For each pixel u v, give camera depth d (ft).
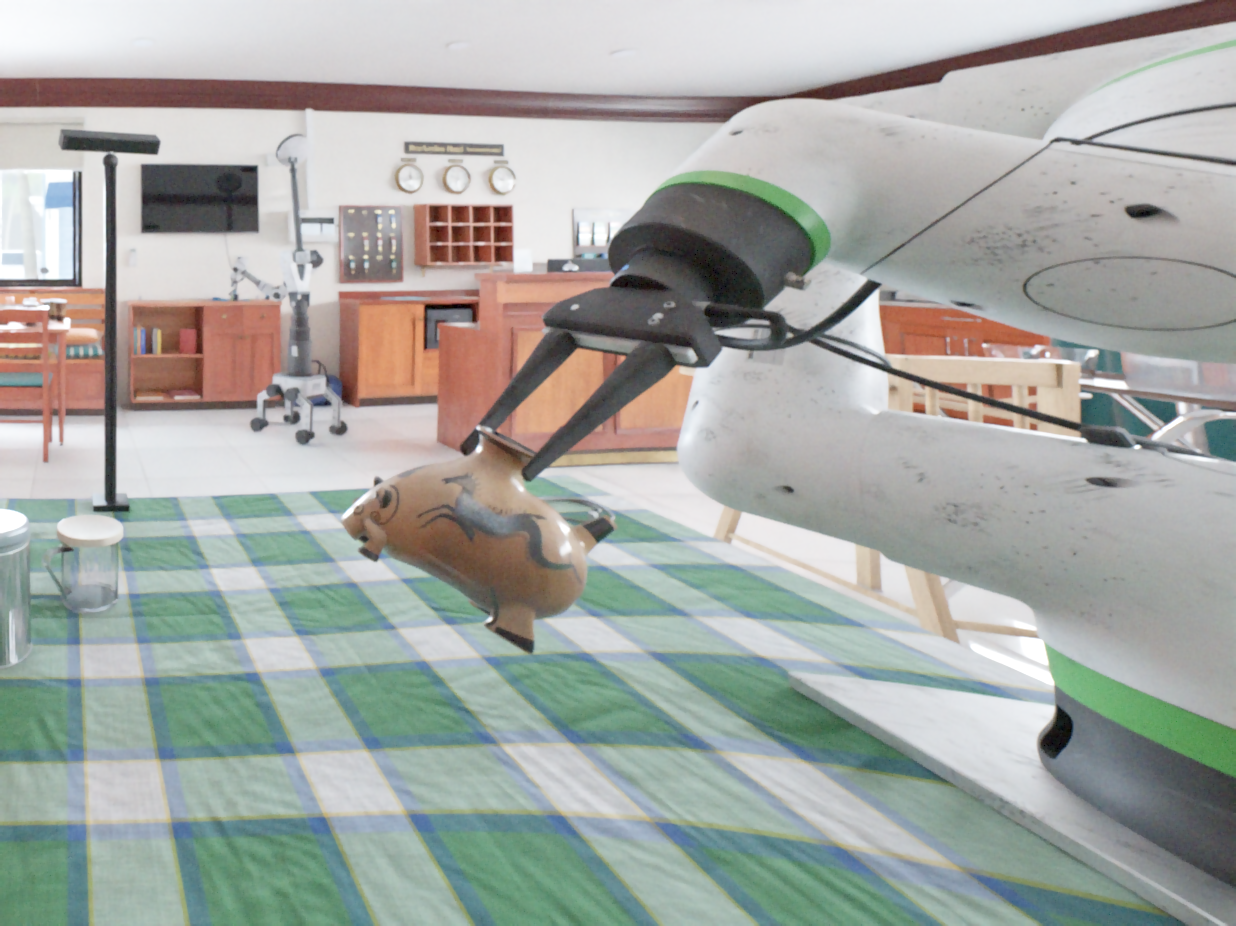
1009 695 2.023
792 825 1.495
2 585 2.066
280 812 1.456
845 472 1.817
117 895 1.262
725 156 1.488
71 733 1.743
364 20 13.064
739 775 1.602
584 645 2.078
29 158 17.968
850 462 1.816
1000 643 6.450
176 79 17.844
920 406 14.382
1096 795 1.623
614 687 1.876
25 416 16.425
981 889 1.440
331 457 12.508
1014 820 1.604
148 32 14.192
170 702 1.878
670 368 1.306
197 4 12.533
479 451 1.401
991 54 14.765
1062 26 13.688
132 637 2.253
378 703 1.832
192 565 2.835
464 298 16.955
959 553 1.687
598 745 1.656
